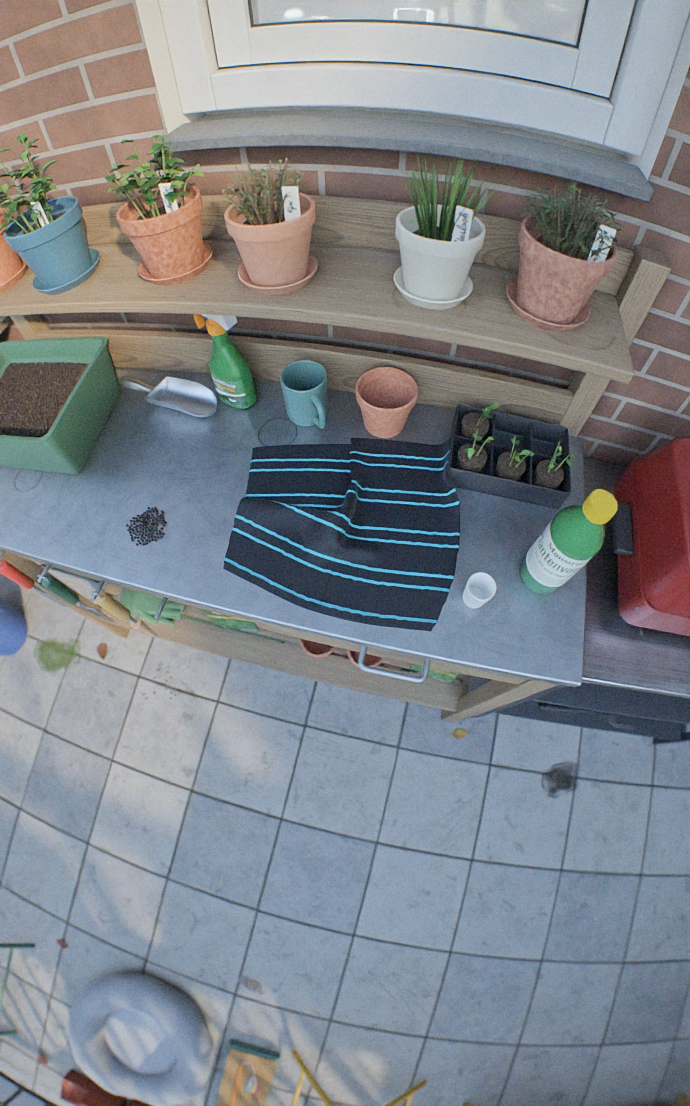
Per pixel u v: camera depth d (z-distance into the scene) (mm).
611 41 306
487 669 612
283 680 1451
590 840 1177
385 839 1228
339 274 555
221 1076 867
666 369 628
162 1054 888
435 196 397
